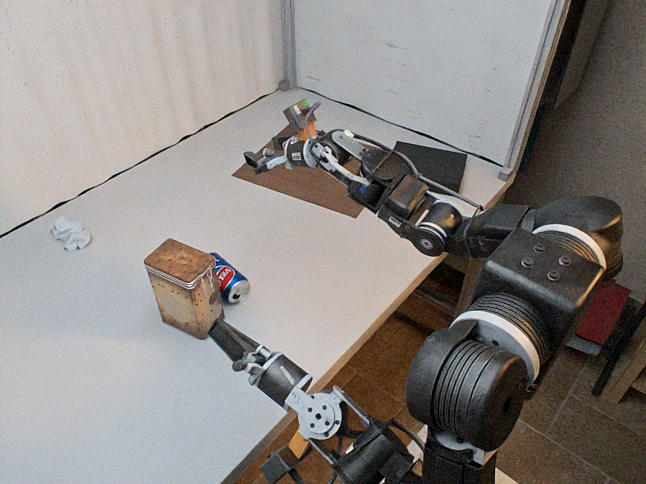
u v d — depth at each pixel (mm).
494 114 1441
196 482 856
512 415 547
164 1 1353
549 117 1938
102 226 1310
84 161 1372
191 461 881
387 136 1611
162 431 920
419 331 2075
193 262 971
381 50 1554
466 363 523
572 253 609
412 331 2075
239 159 1522
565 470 1679
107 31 1268
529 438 1756
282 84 1803
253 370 680
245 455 889
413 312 2144
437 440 566
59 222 1301
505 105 1403
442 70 1468
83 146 1349
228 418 937
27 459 884
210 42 1525
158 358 1029
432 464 581
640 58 1650
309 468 1683
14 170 1242
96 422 932
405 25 1460
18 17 1107
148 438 910
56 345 1051
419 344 2030
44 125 1244
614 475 1668
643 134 1760
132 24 1312
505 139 1453
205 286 988
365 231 1297
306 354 1036
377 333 2068
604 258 660
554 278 577
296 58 1782
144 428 924
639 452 1722
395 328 2086
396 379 1918
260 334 1071
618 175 1885
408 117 1623
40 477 862
